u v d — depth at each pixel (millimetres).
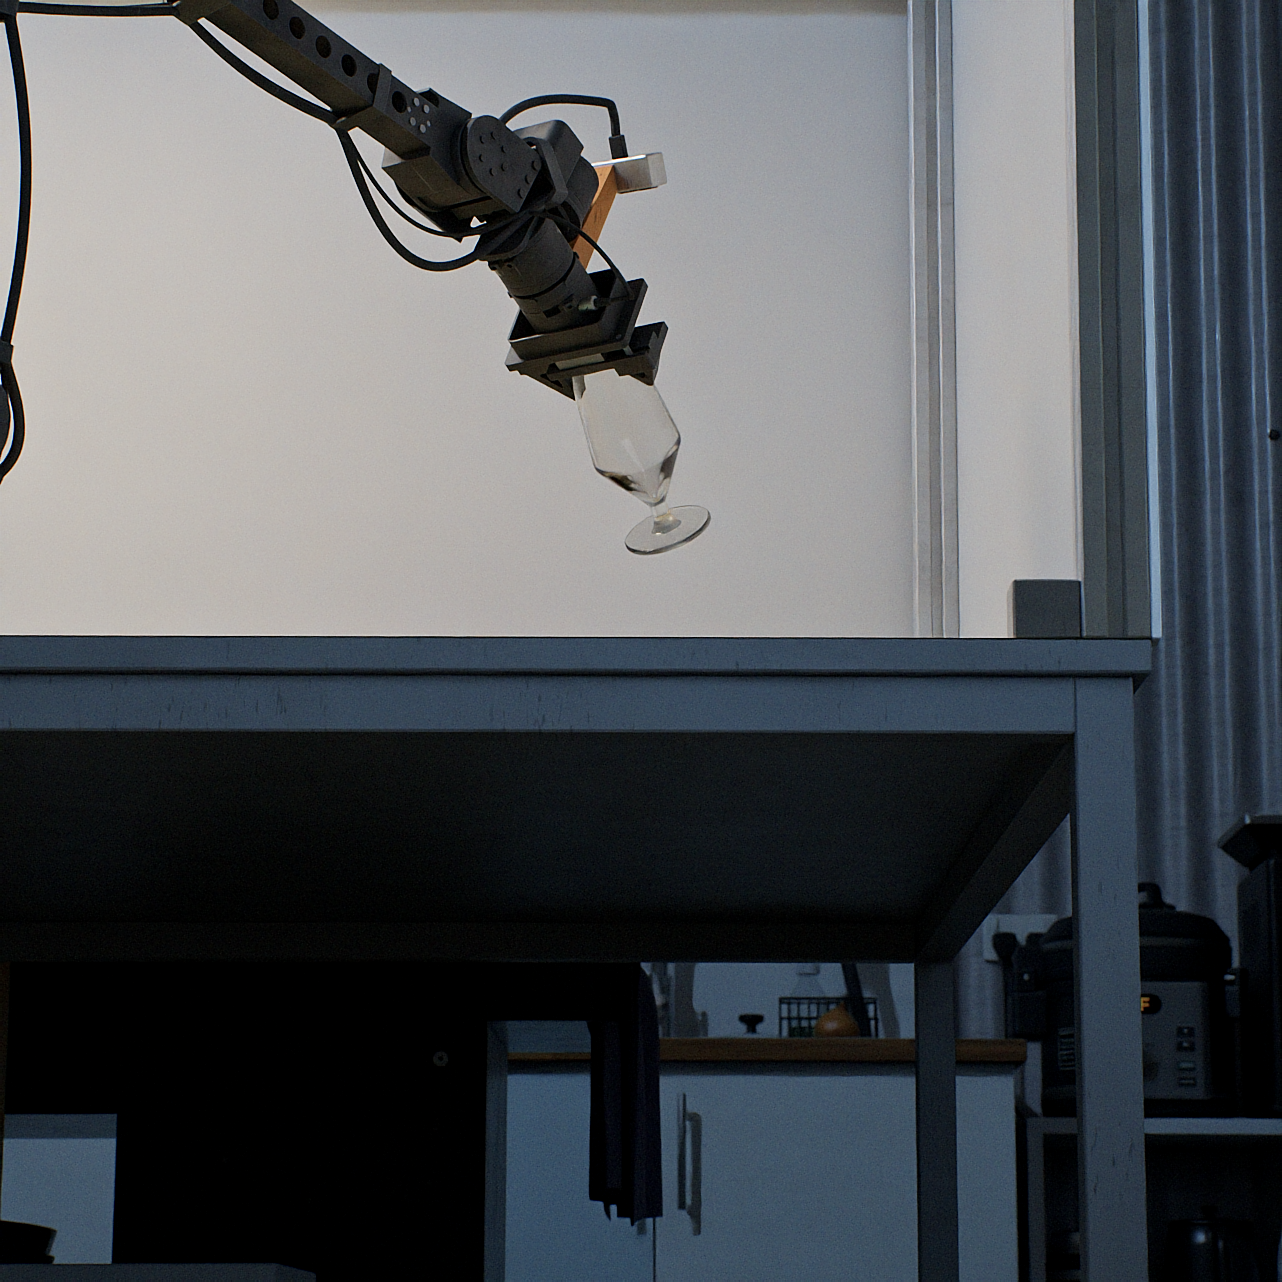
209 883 3082
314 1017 3788
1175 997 5268
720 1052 5090
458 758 2431
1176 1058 5251
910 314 3502
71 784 2545
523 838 2809
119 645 2119
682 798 2604
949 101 3506
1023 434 2840
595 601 3452
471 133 2625
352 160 2595
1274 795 5688
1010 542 2937
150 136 3539
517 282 2699
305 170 3533
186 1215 3754
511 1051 4173
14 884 3089
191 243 3519
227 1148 3766
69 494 3471
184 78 3551
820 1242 5063
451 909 3260
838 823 2724
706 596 3453
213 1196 3757
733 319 3505
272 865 2967
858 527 3466
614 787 2554
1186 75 5923
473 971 3789
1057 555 2603
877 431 3484
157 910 3270
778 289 3511
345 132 2590
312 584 3455
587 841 2824
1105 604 2124
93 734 2133
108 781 2532
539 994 3796
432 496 3471
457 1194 3754
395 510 3468
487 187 2632
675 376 3494
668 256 3517
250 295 3509
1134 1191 2070
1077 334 2157
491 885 3092
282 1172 3761
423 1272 3740
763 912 3276
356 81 2556
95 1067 3781
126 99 3547
